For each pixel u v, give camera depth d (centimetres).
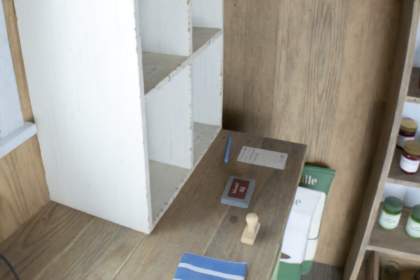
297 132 164.9
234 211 96.8
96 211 98.0
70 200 101.5
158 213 95.9
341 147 157.3
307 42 149.6
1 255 74.4
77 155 93.5
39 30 84.9
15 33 88.1
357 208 162.7
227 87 173.6
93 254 87.1
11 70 86.9
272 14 152.5
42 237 92.8
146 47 104.4
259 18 155.7
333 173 155.0
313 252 168.1
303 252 153.3
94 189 95.2
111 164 89.1
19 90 91.5
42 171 102.4
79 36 80.2
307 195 146.5
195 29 120.8
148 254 86.2
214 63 125.3
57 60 85.5
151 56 101.1
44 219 98.7
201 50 106.2
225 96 175.7
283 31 152.8
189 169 111.7
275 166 112.3
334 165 161.5
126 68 77.4
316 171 158.3
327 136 158.8
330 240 174.9
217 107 130.4
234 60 167.5
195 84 131.3
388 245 131.9
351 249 164.1
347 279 150.8
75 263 84.8
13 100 88.6
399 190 148.9
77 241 91.1
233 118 177.7
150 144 115.7
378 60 138.2
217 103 129.9
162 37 101.0
